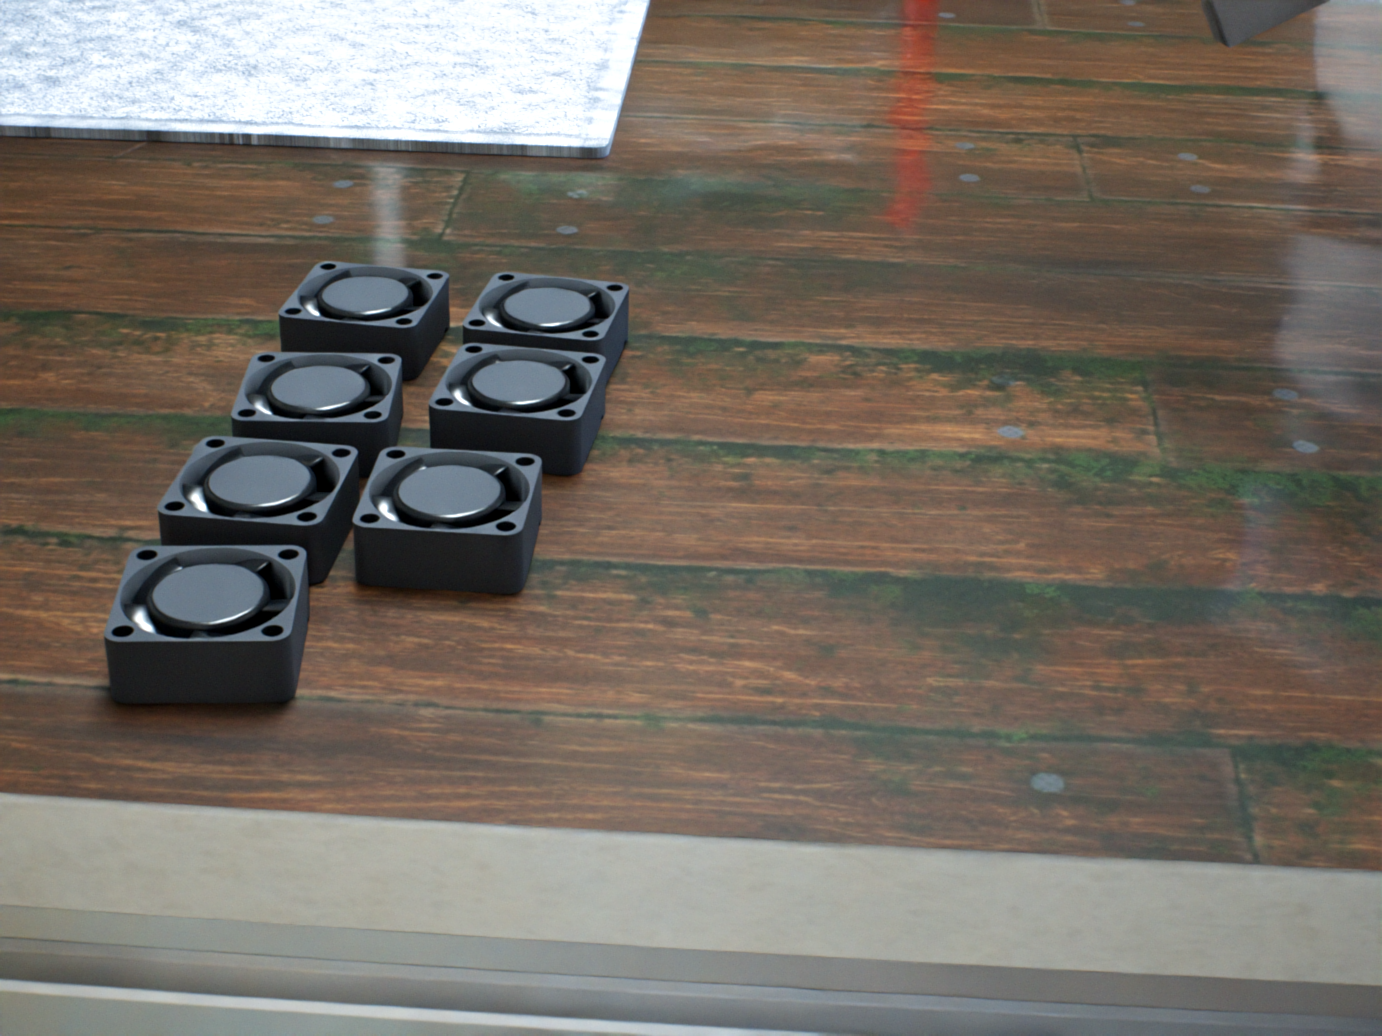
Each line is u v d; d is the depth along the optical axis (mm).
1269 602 444
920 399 520
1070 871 374
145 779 384
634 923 385
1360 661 426
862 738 400
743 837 374
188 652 398
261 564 422
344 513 454
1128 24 784
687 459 491
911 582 448
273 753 391
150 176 632
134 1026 417
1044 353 543
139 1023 417
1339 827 380
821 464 491
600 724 402
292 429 474
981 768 393
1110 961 383
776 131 677
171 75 699
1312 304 574
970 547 461
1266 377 535
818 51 747
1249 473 492
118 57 714
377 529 434
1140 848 374
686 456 492
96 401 508
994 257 595
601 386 500
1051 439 504
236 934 404
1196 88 724
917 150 665
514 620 432
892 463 492
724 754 395
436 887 383
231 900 387
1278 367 540
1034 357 541
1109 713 409
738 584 445
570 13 765
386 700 407
